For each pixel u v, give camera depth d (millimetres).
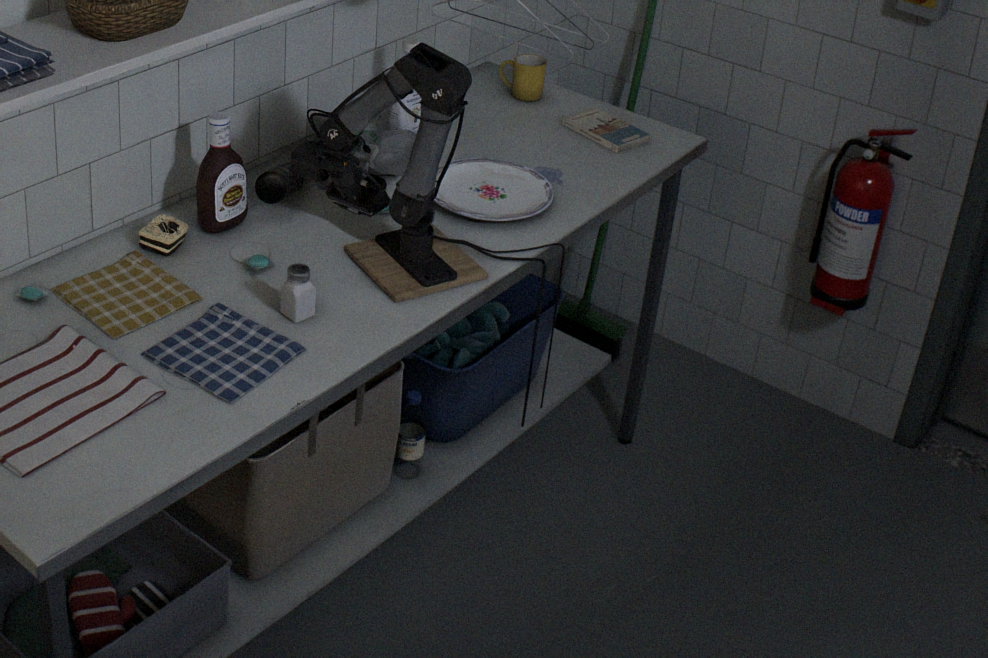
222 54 2606
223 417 1970
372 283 2334
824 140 3127
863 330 3154
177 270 2374
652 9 3355
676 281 3564
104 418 1955
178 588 2462
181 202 2616
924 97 2902
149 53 2077
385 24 2969
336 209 2592
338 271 2373
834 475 3033
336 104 2919
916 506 2900
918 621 2547
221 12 2251
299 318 2214
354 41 2903
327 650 2571
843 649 2494
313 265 2393
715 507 2951
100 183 2461
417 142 2281
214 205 2466
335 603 2700
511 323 3189
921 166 2944
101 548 2555
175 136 2574
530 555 2828
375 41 2959
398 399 2649
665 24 3400
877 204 2906
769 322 3363
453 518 2953
